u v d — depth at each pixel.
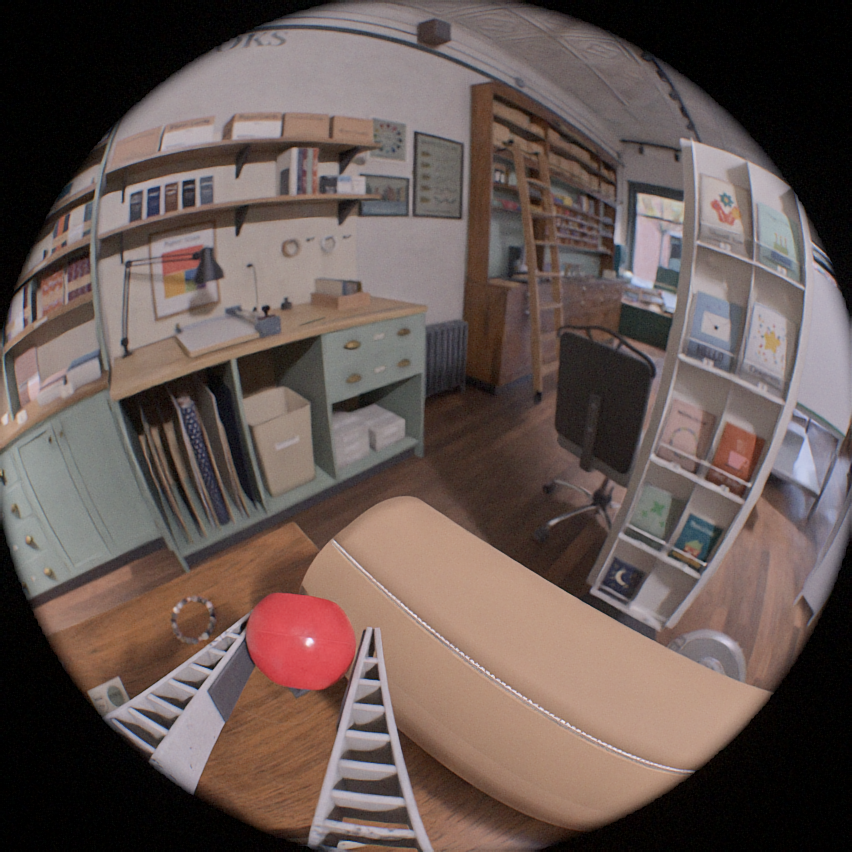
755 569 1.309
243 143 1.154
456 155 2.293
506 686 0.137
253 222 1.574
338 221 1.910
